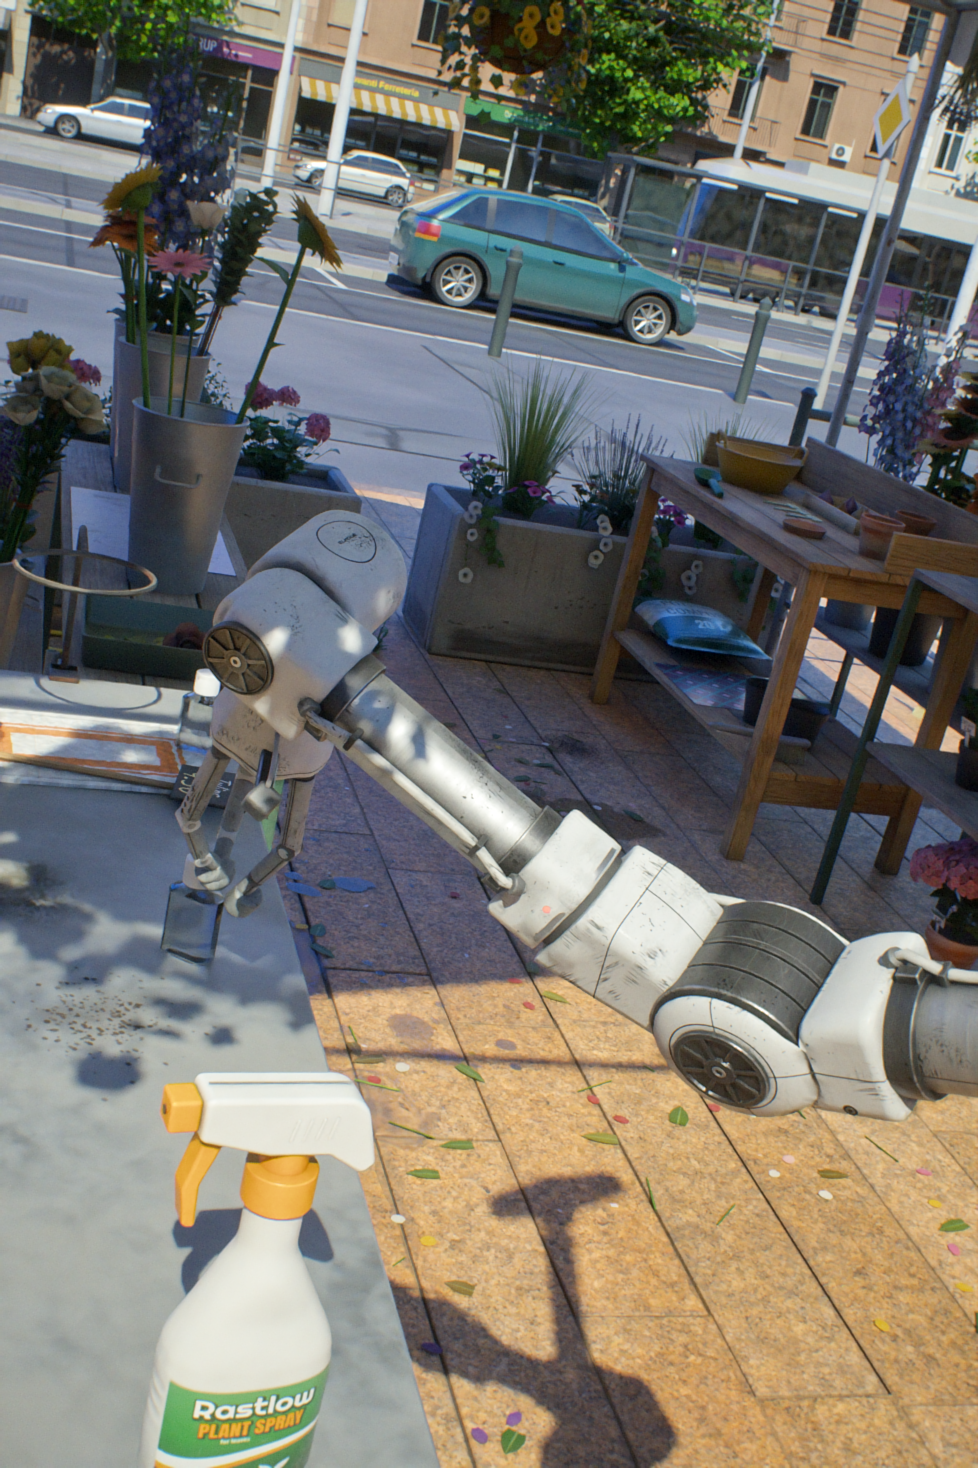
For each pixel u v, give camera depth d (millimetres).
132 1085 1058
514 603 5188
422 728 923
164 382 2899
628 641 4899
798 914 899
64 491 2884
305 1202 707
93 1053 1083
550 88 4315
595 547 5180
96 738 1598
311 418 4902
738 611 5390
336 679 905
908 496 4371
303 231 2326
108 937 1236
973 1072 802
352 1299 907
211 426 2313
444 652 5196
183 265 2199
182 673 2059
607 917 892
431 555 5269
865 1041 819
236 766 1618
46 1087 1035
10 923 1224
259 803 1002
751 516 4190
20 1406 781
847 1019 824
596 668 5068
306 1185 703
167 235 3185
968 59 4537
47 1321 839
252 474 5111
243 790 1166
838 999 842
